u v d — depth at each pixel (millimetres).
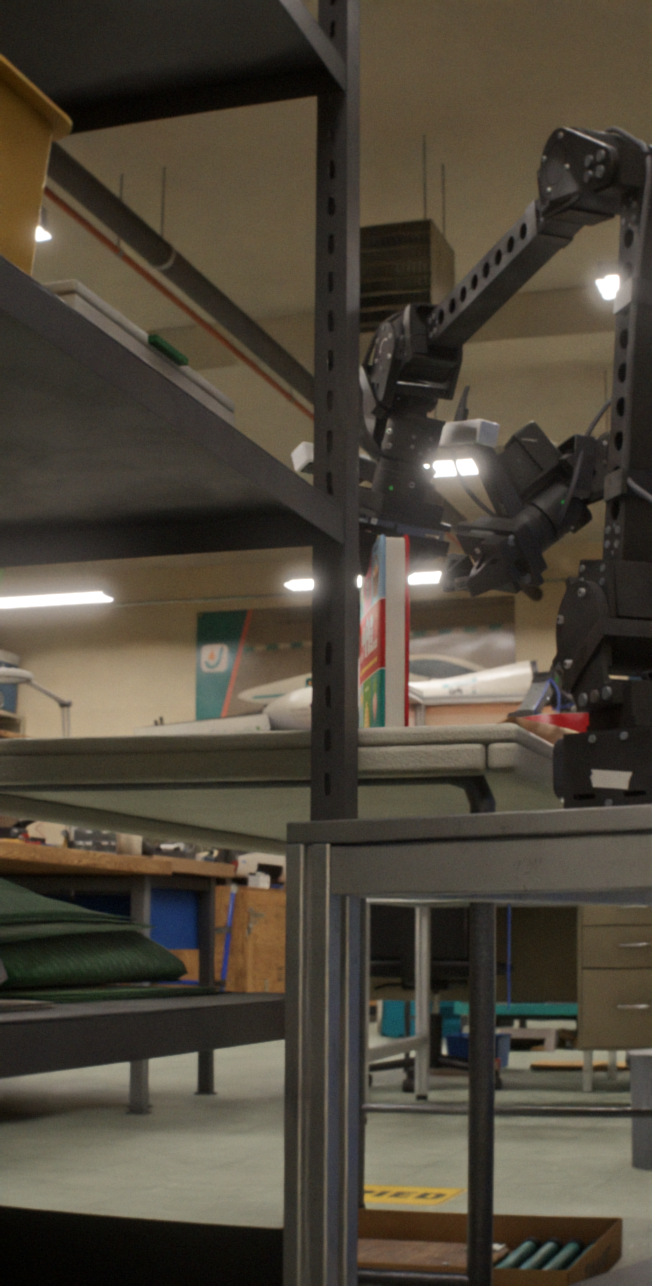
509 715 5214
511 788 2042
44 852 4625
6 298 969
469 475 10634
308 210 6706
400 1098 5893
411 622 12713
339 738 1527
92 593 12059
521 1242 2901
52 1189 3610
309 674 12886
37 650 13623
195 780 1679
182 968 1473
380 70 5547
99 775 1703
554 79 5581
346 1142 1263
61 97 1685
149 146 6125
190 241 7019
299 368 7533
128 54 1598
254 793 2132
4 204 1042
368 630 1804
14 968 1188
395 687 1726
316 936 1272
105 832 13032
